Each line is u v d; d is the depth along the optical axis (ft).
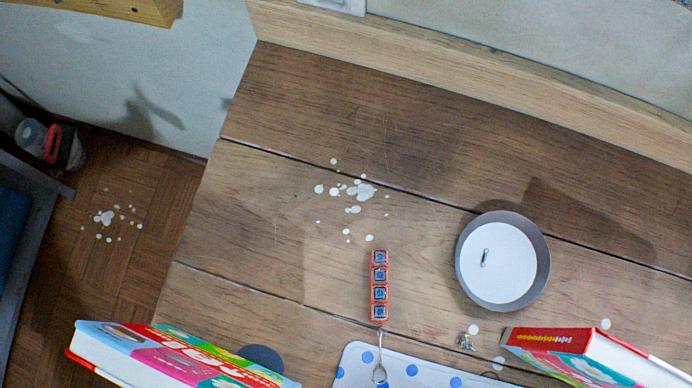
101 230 4.799
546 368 1.548
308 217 1.842
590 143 1.891
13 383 4.419
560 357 1.256
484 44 1.686
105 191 4.896
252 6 1.776
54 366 4.471
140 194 4.881
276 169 1.888
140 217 4.825
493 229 1.807
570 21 1.403
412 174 1.872
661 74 1.449
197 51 2.455
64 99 4.185
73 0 1.909
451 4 1.536
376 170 1.878
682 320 1.713
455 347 1.721
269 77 1.979
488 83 1.797
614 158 1.875
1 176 4.551
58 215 4.845
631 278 1.761
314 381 1.702
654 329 1.710
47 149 4.415
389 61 1.878
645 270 1.766
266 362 1.719
